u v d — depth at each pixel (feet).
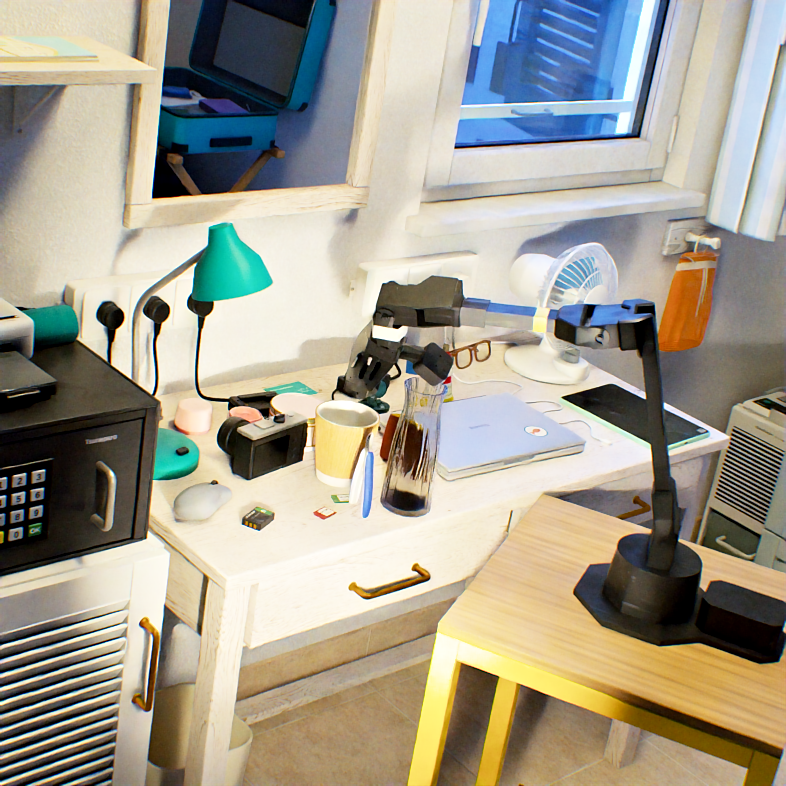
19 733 7.117
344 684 9.510
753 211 10.643
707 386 12.083
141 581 6.721
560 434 8.474
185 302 8.043
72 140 7.334
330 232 8.703
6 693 6.482
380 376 6.926
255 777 9.247
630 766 9.955
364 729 9.875
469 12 8.893
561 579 7.080
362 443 7.505
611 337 6.426
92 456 6.429
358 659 10.403
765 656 6.661
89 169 7.463
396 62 8.523
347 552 7.097
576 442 8.410
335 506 7.416
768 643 6.657
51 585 6.384
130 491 6.648
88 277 7.713
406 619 10.587
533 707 10.414
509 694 8.240
